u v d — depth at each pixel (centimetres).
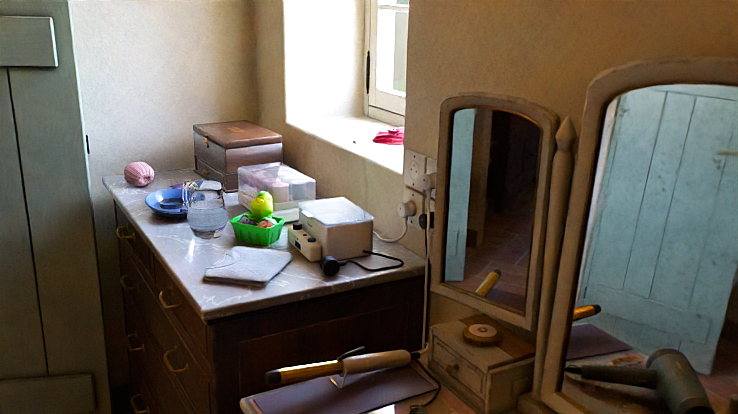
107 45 217.0
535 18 121.9
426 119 155.0
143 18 219.9
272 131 214.6
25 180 203.2
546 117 112.1
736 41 91.3
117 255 236.6
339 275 149.9
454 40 142.5
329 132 210.7
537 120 113.9
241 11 234.1
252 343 142.2
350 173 190.4
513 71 128.5
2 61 190.9
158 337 185.7
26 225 207.2
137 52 221.8
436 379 133.0
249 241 167.0
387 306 157.0
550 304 118.4
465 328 131.1
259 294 140.1
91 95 218.7
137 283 201.2
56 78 196.2
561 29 117.0
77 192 206.6
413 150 161.2
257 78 241.6
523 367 124.3
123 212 207.3
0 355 218.0
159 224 178.1
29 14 190.3
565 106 118.4
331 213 170.3
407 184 163.9
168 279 165.7
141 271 196.1
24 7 189.6
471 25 137.2
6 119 197.4
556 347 116.7
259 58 237.4
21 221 206.6
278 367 146.9
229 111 241.5
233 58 237.1
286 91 222.9
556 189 112.3
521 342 129.7
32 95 196.6
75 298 216.3
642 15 103.0
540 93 123.2
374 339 157.4
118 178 217.2
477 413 125.0
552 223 114.2
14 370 220.3
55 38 193.0
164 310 175.9
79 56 214.1
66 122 200.2
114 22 216.2
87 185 206.5
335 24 224.7
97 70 217.6
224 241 167.6
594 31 111.0
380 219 179.3
